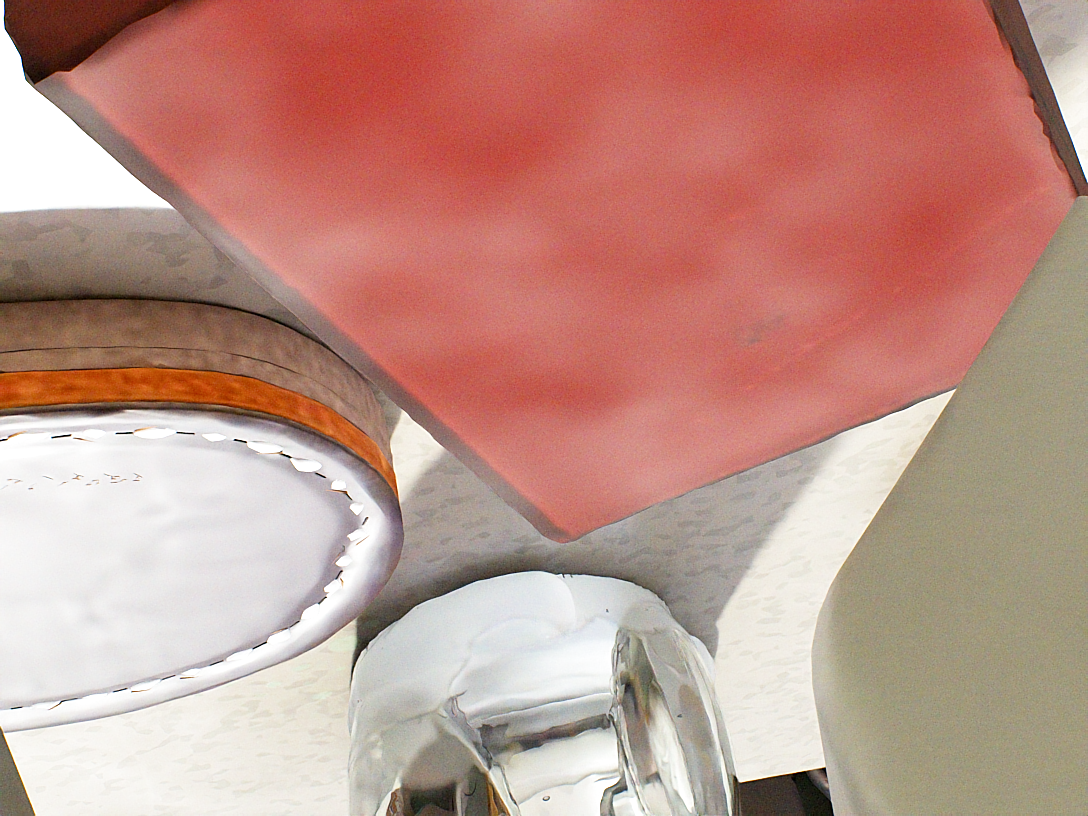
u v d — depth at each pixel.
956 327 0.174
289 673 0.320
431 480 0.282
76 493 0.242
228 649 0.279
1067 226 0.052
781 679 0.354
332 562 0.265
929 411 0.291
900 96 0.148
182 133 0.137
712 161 0.149
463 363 0.164
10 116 0.211
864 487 0.305
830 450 0.295
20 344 0.232
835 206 0.157
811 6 0.138
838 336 0.171
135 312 0.237
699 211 0.154
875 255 0.163
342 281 0.153
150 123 0.135
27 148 0.215
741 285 0.163
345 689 0.328
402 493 0.283
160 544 0.254
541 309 0.160
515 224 0.151
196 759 0.338
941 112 0.150
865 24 0.141
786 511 0.307
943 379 0.180
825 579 0.327
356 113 0.138
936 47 0.144
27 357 0.231
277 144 0.139
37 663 0.272
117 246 0.230
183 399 0.233
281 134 0.138
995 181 0.159
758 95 0.144
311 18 0.130
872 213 0.158
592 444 0.178
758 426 0.180
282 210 0.145
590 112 0.142
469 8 0.132
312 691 0.326
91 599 0.262
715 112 0.145
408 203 0.147
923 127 0.151
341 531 0.259
